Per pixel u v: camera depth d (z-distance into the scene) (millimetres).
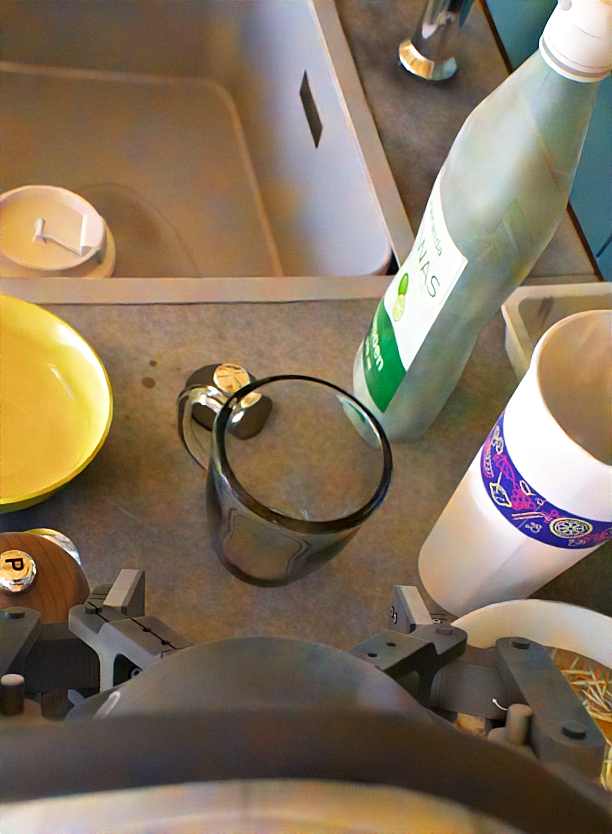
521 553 447
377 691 151
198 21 899
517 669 220
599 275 699
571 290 616
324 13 744
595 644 469
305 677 145
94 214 656
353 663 158
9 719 197
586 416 464
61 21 872
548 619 462
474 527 459
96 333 559
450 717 241
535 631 467
